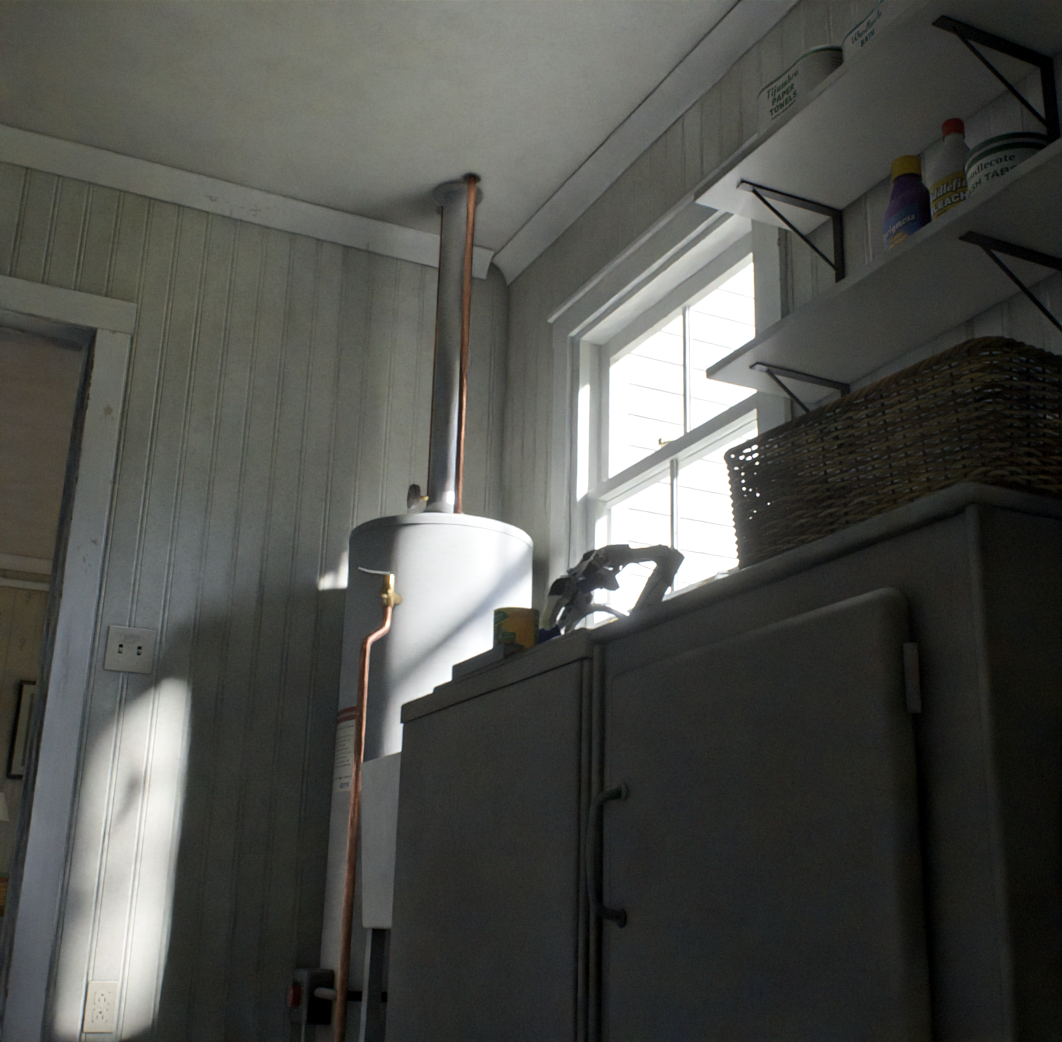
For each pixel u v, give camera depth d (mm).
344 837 3115
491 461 3982
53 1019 3079
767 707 1307
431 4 3029
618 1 3005
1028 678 1103
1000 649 1097
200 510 3548
